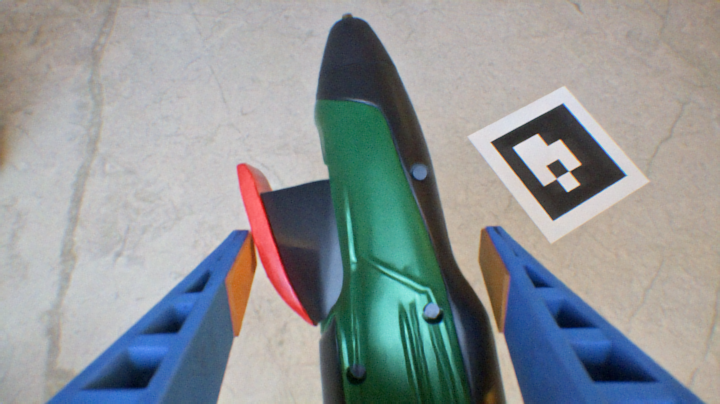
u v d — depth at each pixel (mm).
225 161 342
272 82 372
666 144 379
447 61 393
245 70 374
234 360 292
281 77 374
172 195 329
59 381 280
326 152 127
